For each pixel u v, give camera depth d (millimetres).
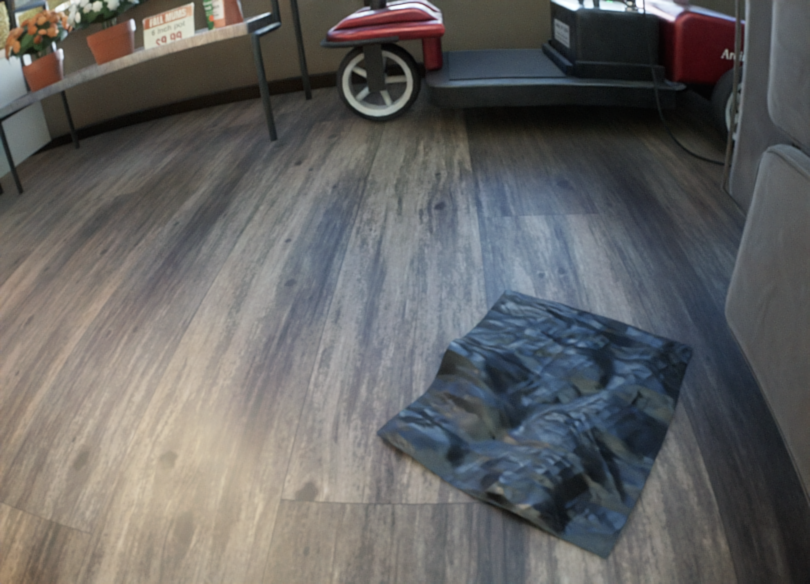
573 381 472
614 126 1052
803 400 238
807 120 217
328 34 950
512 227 723
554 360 498
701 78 876
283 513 389
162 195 979
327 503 396
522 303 577
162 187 1018
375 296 621
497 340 528
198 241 787
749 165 401
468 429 443
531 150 953
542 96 933
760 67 345
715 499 346
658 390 443
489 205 782
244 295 649
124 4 970
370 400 487
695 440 399
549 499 366
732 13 1293
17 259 850
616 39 900
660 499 359
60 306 678
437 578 334
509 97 939
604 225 708
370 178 905
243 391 509
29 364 566
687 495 356
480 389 458
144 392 515
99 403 502
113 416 485
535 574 327
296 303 624
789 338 259
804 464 230
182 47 1012
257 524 380
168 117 1591
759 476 351
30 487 398
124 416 485
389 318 585
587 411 437
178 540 365
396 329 569
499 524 367
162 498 400
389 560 350
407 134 1081
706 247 641
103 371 547
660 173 842
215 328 598
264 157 1068
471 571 336
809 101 210
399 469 420
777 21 222
